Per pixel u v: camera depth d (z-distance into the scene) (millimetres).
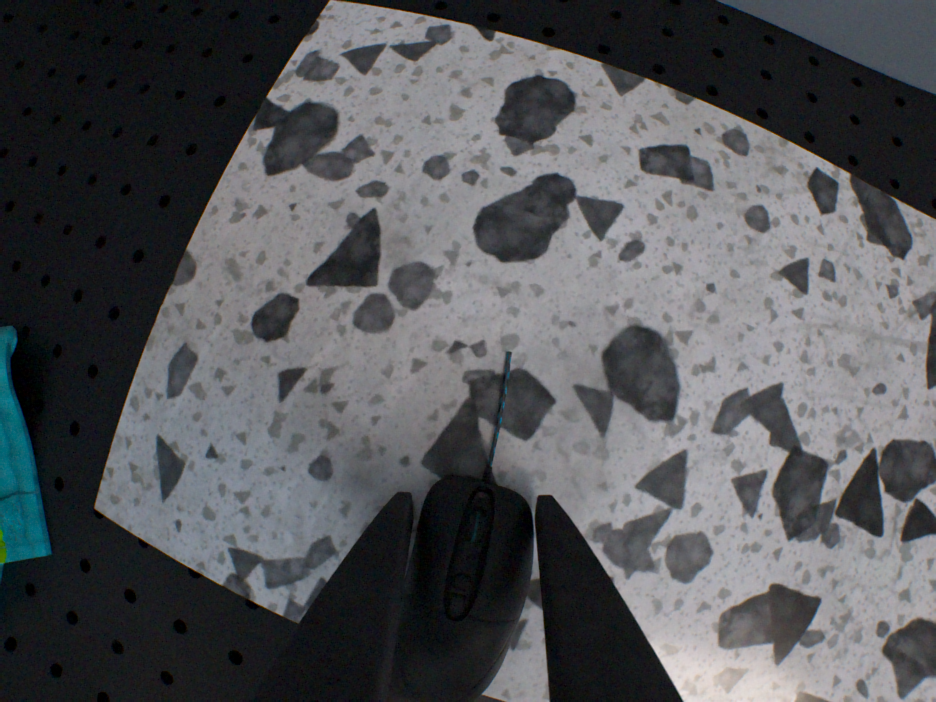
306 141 191
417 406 174
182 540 168
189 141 196
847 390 169
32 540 167
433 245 182
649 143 187
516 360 175
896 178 185
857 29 180
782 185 183
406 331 178
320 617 114
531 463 170
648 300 177
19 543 166
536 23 200
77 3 216
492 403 173
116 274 187
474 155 187
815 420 168
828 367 171
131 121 200
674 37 198
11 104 207
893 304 174
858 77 194
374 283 181
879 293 175
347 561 131
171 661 162
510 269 180
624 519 166
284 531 168
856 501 162
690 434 169
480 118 190
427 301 179
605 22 199
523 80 193
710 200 182
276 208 187
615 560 163
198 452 173
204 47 205
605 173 185
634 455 169
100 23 213
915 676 150
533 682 157
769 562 161
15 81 209
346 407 174
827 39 191
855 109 191
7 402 168
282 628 164
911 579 156
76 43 211
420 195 185
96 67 207
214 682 161
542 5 202
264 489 171
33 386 181
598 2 202
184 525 169
